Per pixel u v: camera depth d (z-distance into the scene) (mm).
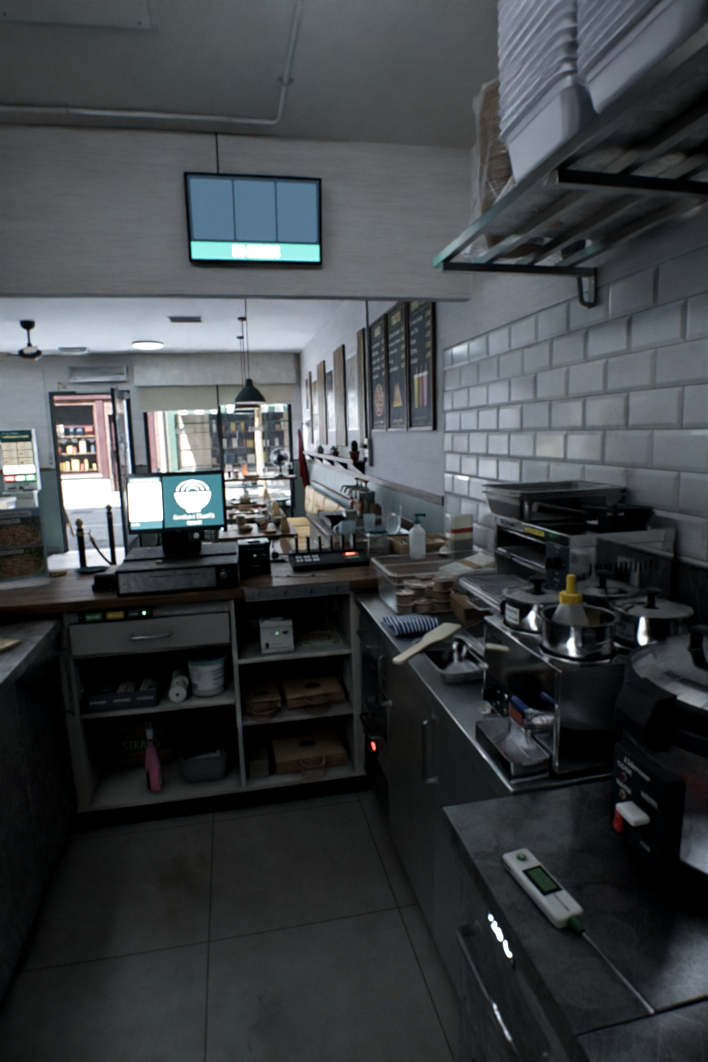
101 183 2179
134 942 1789
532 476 2111
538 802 988
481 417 2509
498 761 1085
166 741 2593
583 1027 602
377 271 2431
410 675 1610
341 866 2102
